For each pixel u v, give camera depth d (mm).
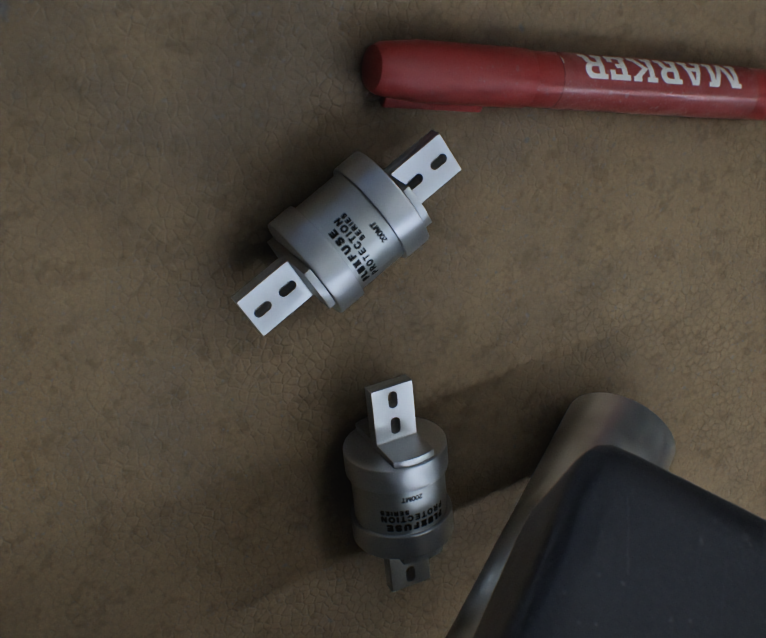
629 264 399
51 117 305
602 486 106
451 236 366
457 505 404
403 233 324
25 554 343
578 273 392
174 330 339
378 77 324
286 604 388
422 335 374
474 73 333
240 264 340
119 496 349
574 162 376
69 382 331
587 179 380
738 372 438
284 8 320
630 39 369
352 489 368
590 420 386
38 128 304
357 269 324
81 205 315
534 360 396
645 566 104
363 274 326
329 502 381
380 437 360
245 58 320
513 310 386
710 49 383
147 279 330
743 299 426
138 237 325
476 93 336
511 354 391
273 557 380
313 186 341
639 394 421
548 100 348
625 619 102
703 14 377
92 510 347
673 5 371
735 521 107
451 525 373
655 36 373
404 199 322
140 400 342
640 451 380
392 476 353
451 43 334
